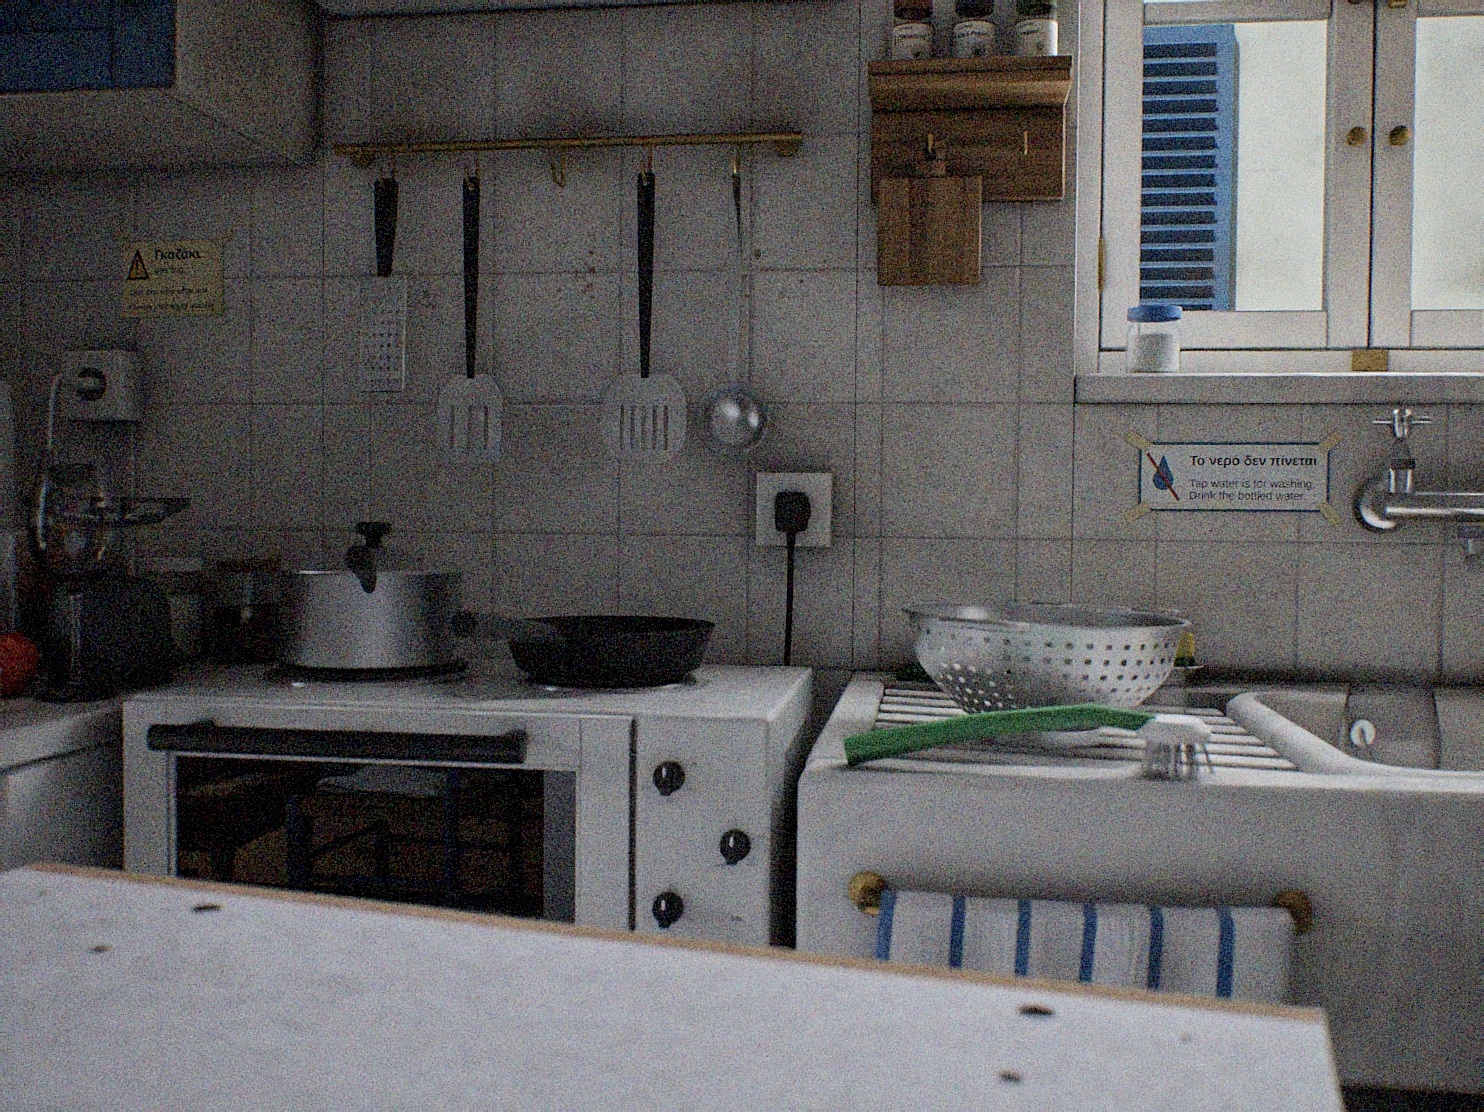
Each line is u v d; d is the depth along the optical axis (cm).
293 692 123.2
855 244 156.5
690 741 112.4
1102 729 125.5
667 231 159.3
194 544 168.4
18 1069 44.9
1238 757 113.5
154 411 168.6
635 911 113.6
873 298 156.4
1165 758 95.5
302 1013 50.3
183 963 55.6
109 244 168.7
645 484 160.6
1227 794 92.6
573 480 161.7
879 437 156.8
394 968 55.3
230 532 167.7
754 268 158.1
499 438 157.0
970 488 155.6
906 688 148.2
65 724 116.6
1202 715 139.4
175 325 167.8
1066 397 153.8
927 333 155.7
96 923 60.7
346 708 116.5
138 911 62.6
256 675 135.2
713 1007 51.4
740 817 112.0
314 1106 42.5
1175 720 95.9
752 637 159.4
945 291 155.3
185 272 167.3
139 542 169.4
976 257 150.2
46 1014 49.8
